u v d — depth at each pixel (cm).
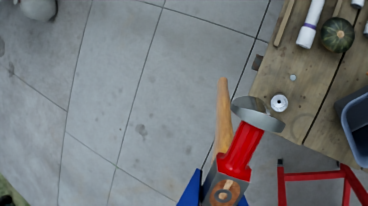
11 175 244.0
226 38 125.4
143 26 142.9
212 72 131.3
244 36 121.6
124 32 148.7
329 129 46.0
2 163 249.7
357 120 43.0
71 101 176.7
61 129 186.9
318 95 46.0
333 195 114.4
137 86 151.2
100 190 180.3
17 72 203.5
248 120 10.8
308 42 42.0
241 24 121.2
